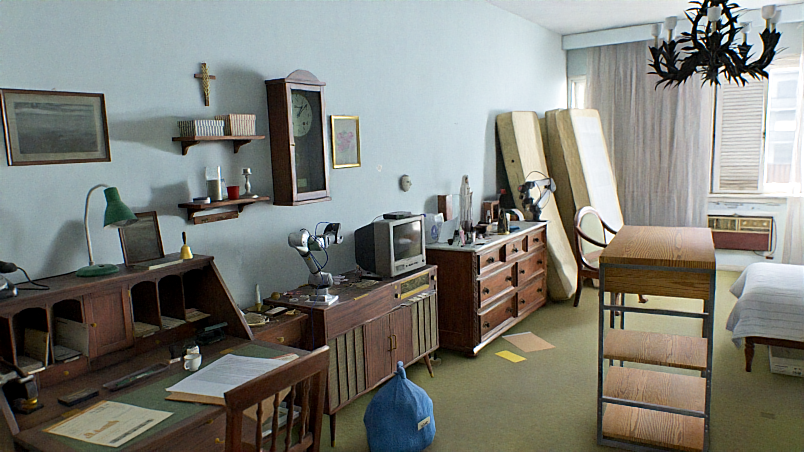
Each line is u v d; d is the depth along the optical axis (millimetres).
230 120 2677
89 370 2095
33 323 2028
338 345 2951
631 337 3094
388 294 3302
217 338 2393
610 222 6169
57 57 2156
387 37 3928
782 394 3404
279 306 3002
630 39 6525
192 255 2470
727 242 6406
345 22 3548
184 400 1822
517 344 4398
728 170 6400
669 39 3805
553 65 6759
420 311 3624
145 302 2363
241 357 2194
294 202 3038
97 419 1717
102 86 2304
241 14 2871
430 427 2936
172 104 2572
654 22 6401
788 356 3692
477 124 5152
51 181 2160
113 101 2345
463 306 4143
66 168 2203
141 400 1847
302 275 3335
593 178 5998
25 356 2023
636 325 4742
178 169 2613
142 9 2430
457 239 4435
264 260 3081
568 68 7181
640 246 2965
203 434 2210
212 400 1813
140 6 2422
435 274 3750
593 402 3390
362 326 3115
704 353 2831
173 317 2468
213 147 2769
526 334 4616
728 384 3566
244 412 1775
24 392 1778
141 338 2263
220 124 2620
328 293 3109
